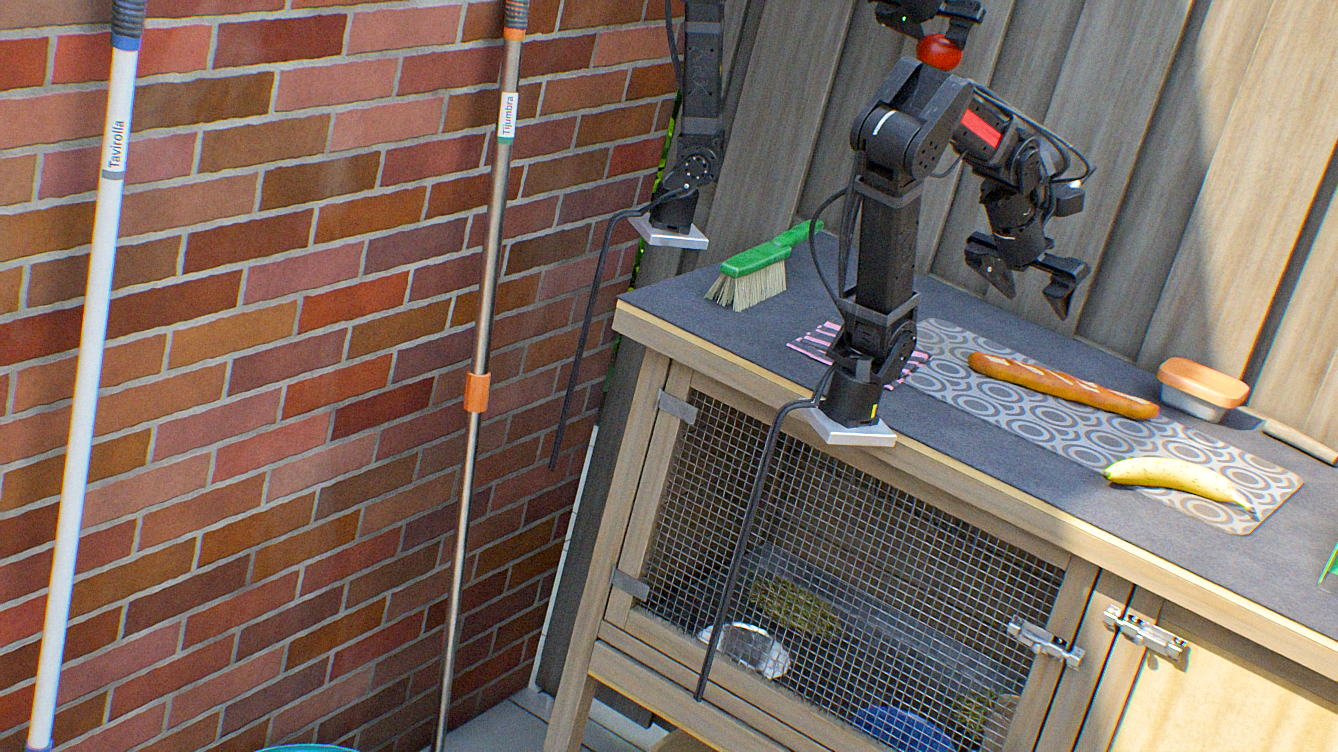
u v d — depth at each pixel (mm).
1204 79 2656
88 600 2378
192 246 2268
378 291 2611
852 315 2234
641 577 2664
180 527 2466
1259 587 2165
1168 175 2709
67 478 2188
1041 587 2868
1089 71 2705
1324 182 2601
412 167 2561
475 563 3146
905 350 2239
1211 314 2684
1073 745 2353
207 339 2358
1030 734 2377
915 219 2149
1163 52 2646
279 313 2453
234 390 2442
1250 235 2634
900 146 2060
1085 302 2791
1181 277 2695
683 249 3150
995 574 2904
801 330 2554
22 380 2133
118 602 2427
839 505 3026
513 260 2864
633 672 2682
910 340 2237
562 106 2806
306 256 2452
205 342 2358
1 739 2355
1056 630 2329
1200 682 2254
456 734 3317
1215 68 2645
